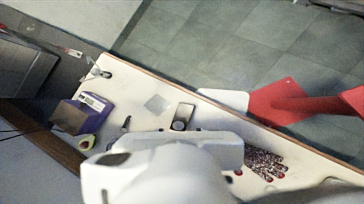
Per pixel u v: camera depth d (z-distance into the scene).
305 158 0.331
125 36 1.404
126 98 0.444
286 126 1.101
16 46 0.386
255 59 1.153
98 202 0.098
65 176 0.392
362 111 0.391
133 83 0.438
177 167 0.080
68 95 0.499
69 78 0.498
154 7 1.363
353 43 1.003
